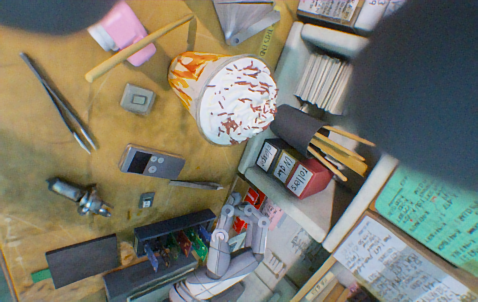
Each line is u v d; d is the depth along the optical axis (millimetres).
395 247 254
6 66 167
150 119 291
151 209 382
